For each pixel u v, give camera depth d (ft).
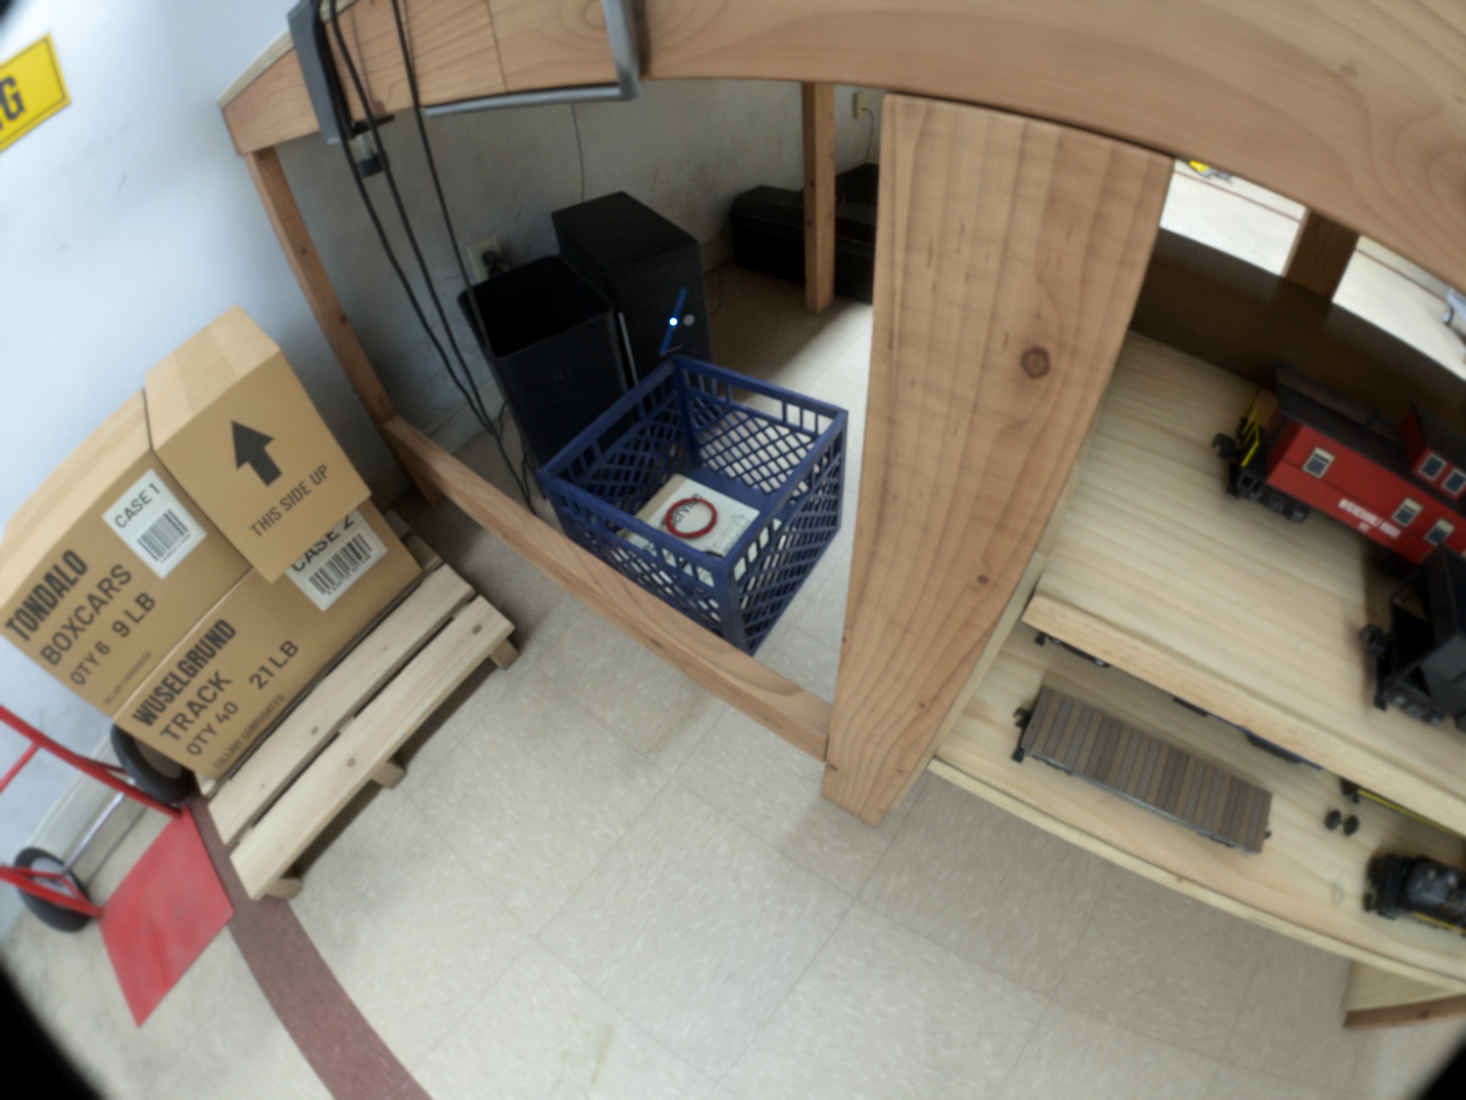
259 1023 1.442
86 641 1.389
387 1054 1.509
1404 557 0.747
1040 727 1.505
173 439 1.484
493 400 4.312
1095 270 0.484
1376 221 0.273
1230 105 0.308
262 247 2.389
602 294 2.939
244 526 1.860
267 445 1.855
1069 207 0.461
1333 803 1.216
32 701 1.607
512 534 2.588
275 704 2.380
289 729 2.360
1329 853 1.109
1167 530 0.980
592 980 1.874
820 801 2.407
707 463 3.758
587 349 2.856
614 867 2.228
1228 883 1.162
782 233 5.236
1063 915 1.916
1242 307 1.191
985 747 1.598
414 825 2.316
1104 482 1.074
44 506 1.370
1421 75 0.174
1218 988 1.494
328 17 0.863
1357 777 0.617
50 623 1.219
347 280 2.949
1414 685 0.575
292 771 2.217
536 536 2.486
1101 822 1.385
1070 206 0.459
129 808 2.078
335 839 2.217
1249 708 0.721
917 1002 1.758
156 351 2.052
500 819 2.367
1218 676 0.768
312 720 2.406
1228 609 0.847
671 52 0.579
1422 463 0.656
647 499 3.498
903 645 1.144
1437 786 0.512
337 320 2.647
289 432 1.926
